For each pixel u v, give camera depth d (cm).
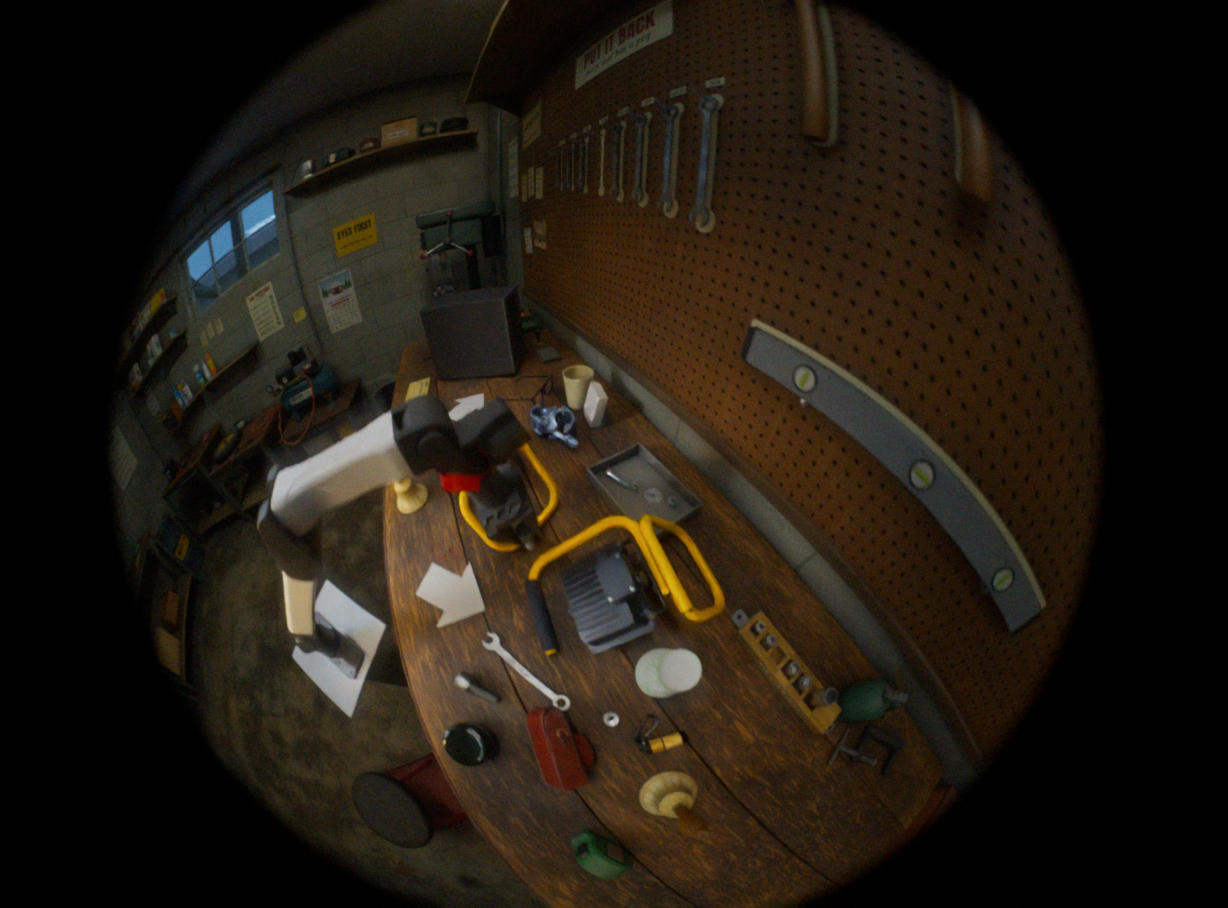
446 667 31.0
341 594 39.5
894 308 18.1
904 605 22.1
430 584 40.7
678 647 36.2
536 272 109.8
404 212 123.1
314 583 21.9
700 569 45.0
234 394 95.1
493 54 23.8
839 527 33.0
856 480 29.2
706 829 8.2
